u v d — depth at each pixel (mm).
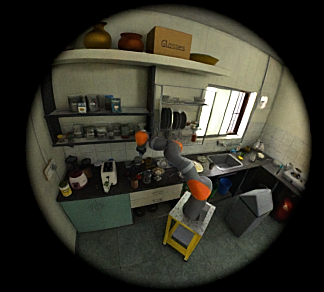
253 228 1754
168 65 1059
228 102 2062
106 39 904
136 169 1741
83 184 1331
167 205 2143
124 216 1626
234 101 2133
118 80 1340
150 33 1030
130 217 1679
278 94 2212
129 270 1291
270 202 1538
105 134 1399
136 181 1409
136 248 1543
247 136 2562
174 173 1746
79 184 1284
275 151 2391
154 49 994
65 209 1251
